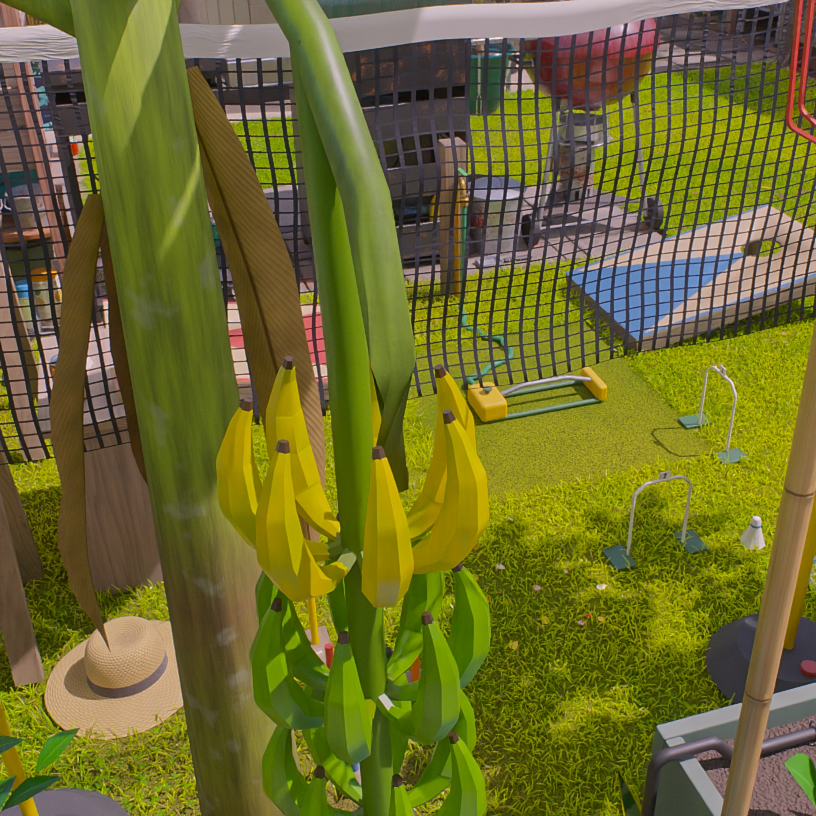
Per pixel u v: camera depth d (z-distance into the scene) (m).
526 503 2.909
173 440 1.247
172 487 1.288
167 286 1.138
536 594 2.577
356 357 0.691
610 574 2.643
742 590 2.579
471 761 0.856
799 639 2.303
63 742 0.945
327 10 3.678
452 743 0.849
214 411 1.244
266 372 1.430
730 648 2.304
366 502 0.752
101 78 1.021
